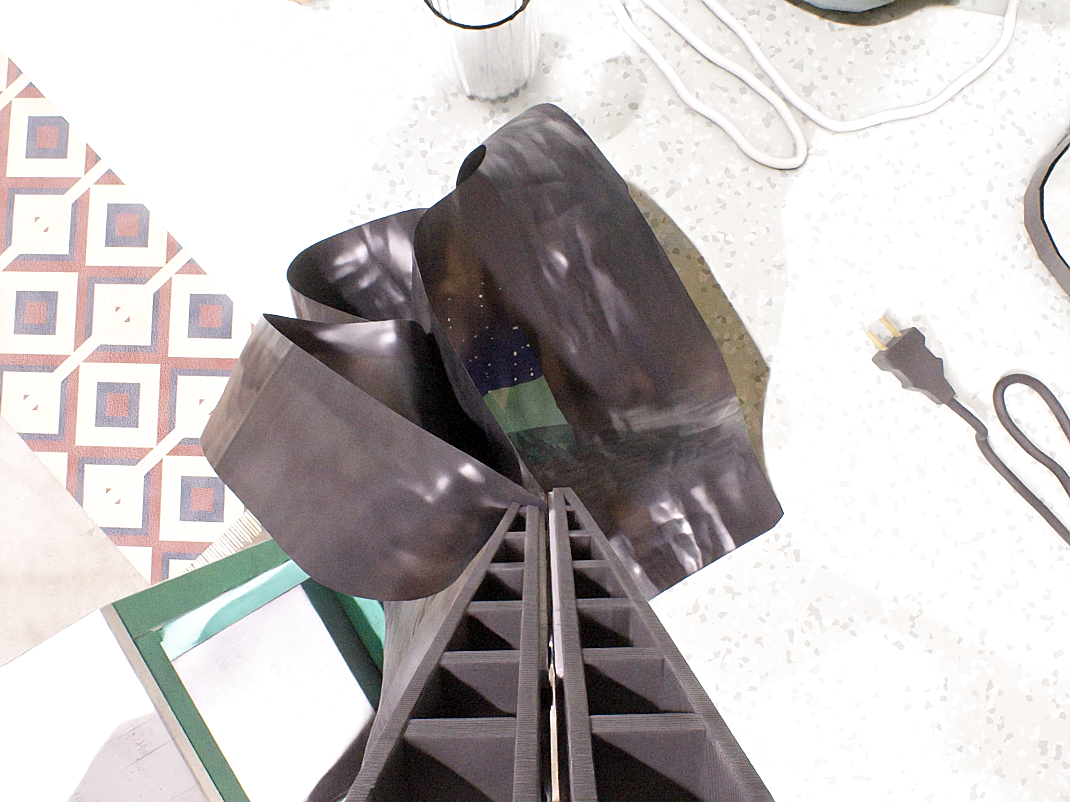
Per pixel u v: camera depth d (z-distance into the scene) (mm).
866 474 453
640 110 467
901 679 447
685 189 464
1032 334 455
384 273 351
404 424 167
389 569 167
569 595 107
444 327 337
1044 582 448
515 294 346
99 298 1384
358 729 1024
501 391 349
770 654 450
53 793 519
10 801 520
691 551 452
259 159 471
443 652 93
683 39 469
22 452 1378
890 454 454
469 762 77
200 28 477
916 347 439
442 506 157
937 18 466
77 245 1390
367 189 469
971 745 444
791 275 460
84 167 1397
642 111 467
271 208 470
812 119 461
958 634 447
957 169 461
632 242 360
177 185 472
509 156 353
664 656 90
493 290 344
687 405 366
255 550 807
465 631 103
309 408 190
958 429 453
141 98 475
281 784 1023
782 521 453
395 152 470
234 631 1034
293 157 471
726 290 461
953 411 454
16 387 1380
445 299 335
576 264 352
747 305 460
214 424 219
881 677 447
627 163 466
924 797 443
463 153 469
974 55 464
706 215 463
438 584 177
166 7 478
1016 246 458
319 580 171
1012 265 457
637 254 359
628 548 451
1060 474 445
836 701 447
